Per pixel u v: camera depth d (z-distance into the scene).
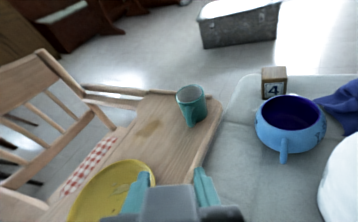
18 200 0.463
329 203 0.243
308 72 1.559
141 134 0.476
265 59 1.836
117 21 4.276
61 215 0.385
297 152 0.335
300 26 2.053
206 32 2.157
